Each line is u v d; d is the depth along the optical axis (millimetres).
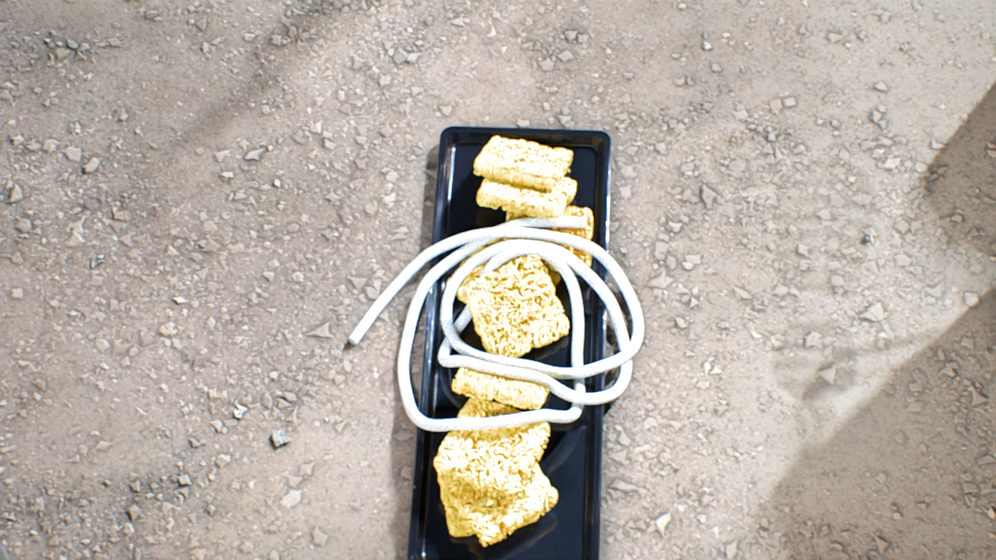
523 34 2631
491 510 2267
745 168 2529
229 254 2483
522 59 2613
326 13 2653
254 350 2420
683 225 2492
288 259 2479
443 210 2489
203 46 2631
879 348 2407
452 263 2435
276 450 2358
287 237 2493
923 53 2606
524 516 2263
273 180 2533
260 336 2429
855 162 2530
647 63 2607
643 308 2438
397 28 2640
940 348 2406
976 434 2353
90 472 2349
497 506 2277
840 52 2609
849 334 2417
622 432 2361
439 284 2444
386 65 2612
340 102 2587
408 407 2355
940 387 2382
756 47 2615
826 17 2635
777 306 2436
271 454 2356
